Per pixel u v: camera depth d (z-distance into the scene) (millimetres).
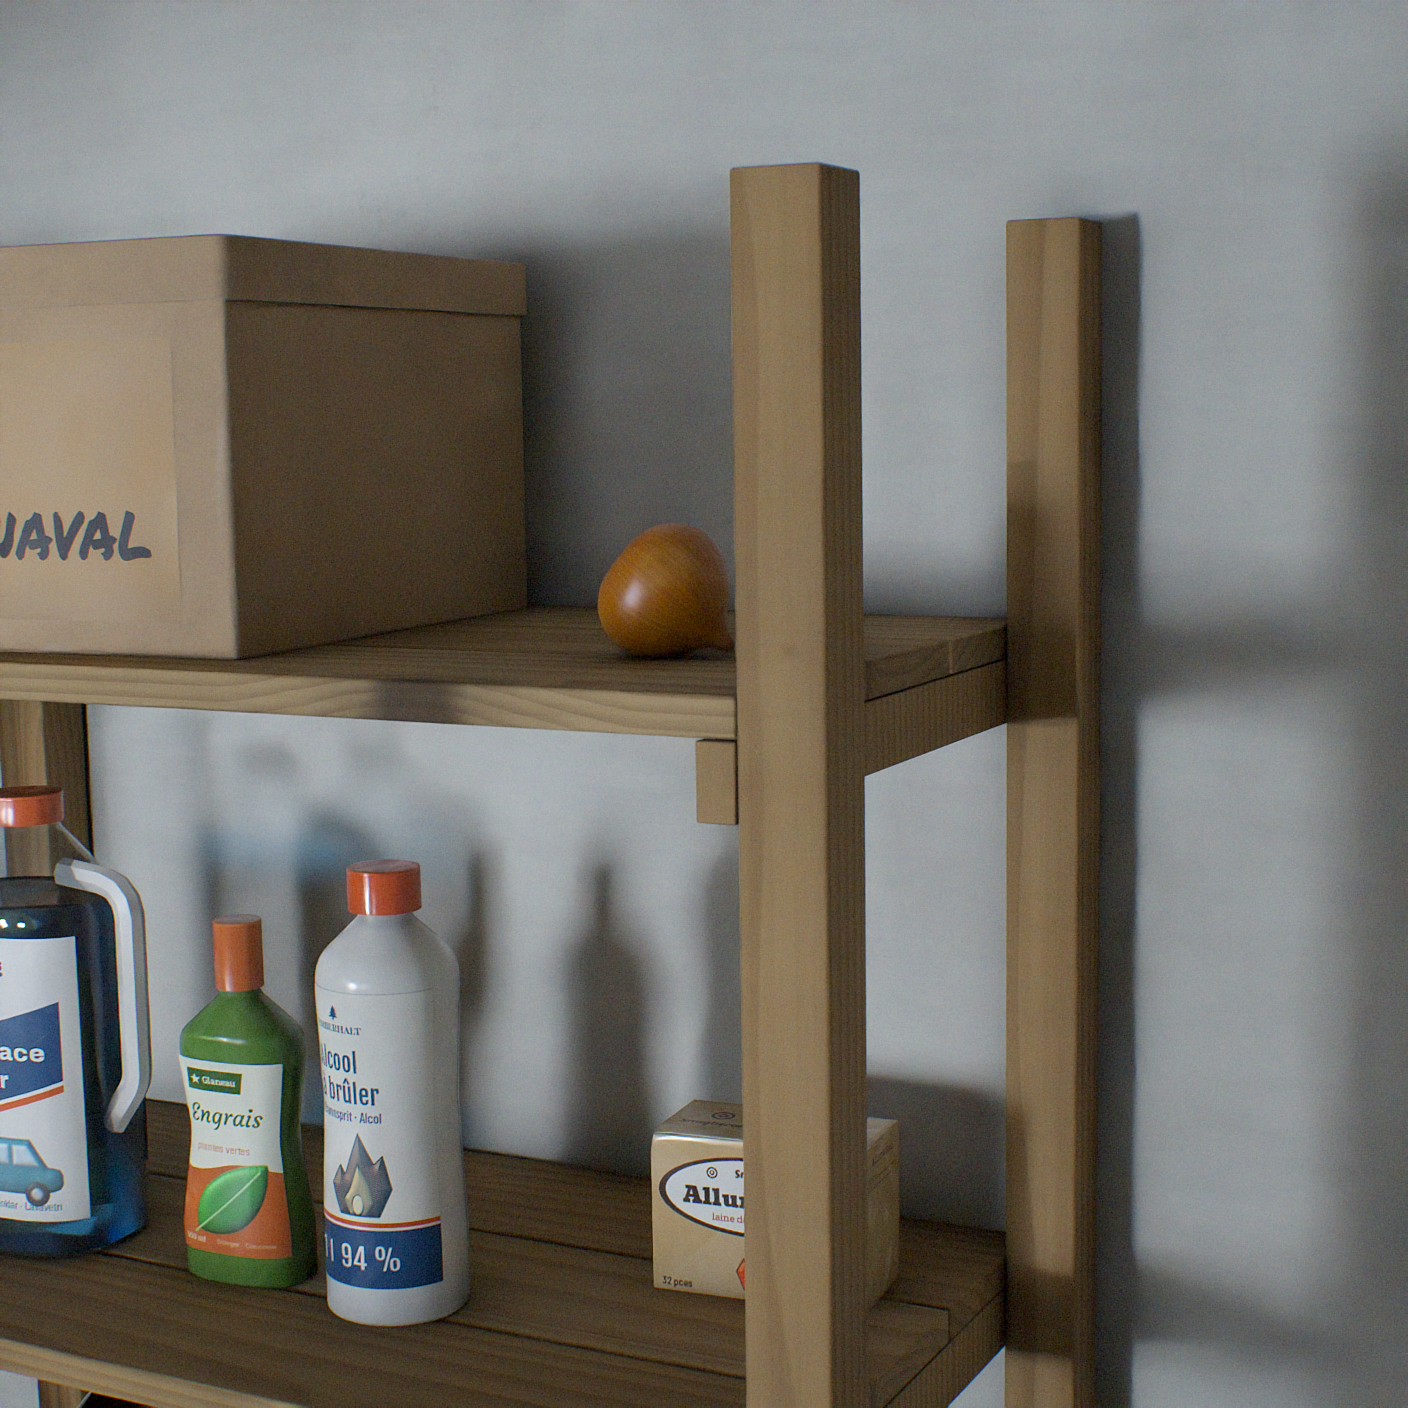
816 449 1002
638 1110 1554
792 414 1005
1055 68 1344
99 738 1727
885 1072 1469
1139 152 1328
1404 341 1275
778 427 1009
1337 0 1269
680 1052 1534
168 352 1210
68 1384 1270
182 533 1221
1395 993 1319
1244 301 1312
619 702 1063
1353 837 1320
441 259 1384
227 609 1215
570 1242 1432
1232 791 1348
